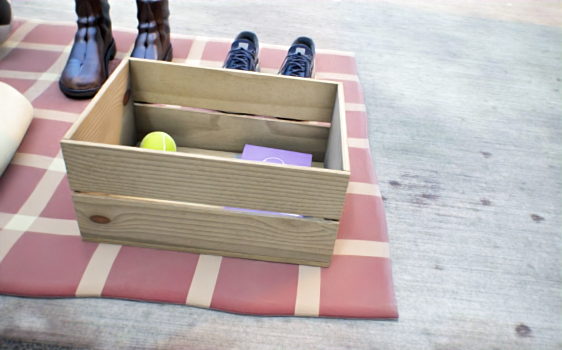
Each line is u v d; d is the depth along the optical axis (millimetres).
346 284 762
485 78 1453
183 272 745
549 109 1338
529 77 1494
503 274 830
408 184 1000
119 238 764
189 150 978
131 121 926
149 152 660
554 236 922
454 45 1635
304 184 680
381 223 882
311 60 1204
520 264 853
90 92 1094
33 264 726
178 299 706
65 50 1287
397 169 1037
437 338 714
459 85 1396
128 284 717
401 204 947
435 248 861
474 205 969
